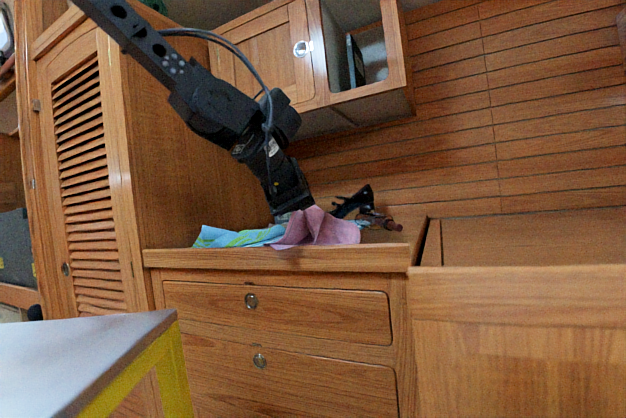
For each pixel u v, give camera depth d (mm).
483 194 863
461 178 886
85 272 754
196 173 797
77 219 745
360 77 840
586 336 222
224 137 401
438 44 884
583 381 224
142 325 330
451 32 865
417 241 500
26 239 966
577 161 755
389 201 988
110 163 649
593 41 715
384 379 417
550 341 234
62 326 345
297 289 470
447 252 463
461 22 851
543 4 756
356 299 427
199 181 805
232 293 532
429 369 280
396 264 386
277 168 410
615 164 717
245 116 361
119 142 628
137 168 635
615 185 721
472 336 261
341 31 931
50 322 362
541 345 237
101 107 668
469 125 865
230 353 547
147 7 684
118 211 648
